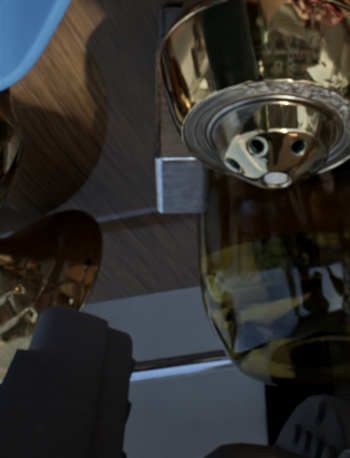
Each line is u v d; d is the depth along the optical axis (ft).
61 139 1.081
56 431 0.269
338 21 0.529
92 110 1.035
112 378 0.311
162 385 1.869
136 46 0.944
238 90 0.519
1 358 1.051
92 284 1.061
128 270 1.386
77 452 0.263
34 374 0.294
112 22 0.911
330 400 0.358
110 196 1.198
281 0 0.524
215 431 1.784
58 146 1.094
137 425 1.836
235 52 0.518
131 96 1.016
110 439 0.280
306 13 0.523
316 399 0.371
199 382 1.850
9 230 1.264
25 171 1.137
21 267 1.075
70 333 0.326
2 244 1.093
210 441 1.776
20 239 1.111
